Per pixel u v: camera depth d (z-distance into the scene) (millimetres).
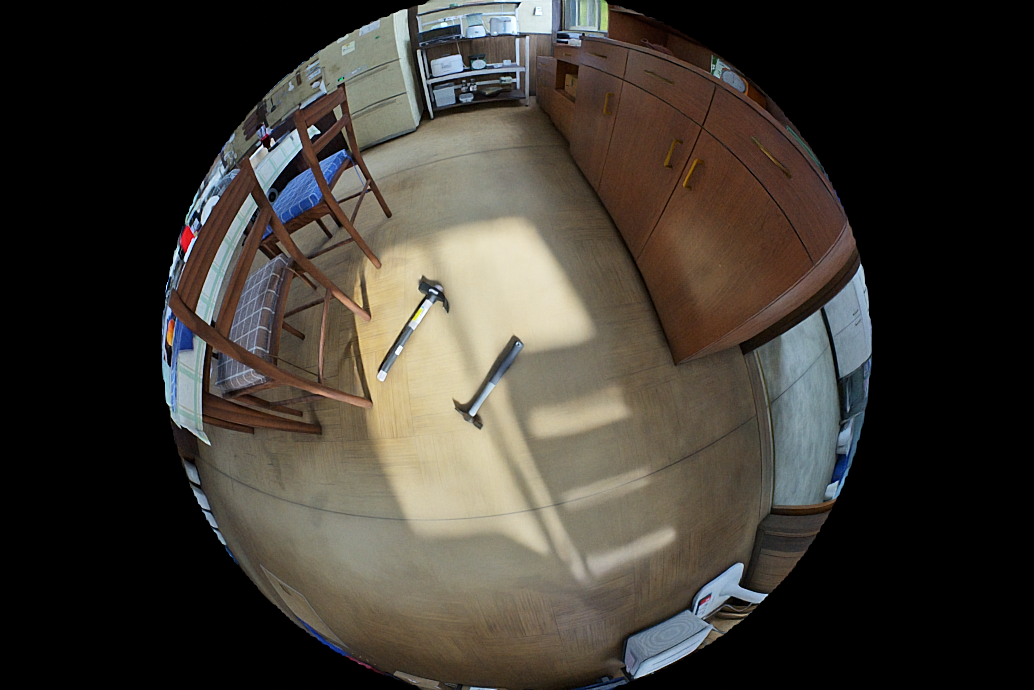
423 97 1552
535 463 760
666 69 252
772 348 858
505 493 729
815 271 199
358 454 759
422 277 978
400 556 632
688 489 695
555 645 457
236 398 422
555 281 960
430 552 647
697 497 679
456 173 1213
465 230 1053
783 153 124
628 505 698
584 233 1041
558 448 774
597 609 539
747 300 412
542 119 1497
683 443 756
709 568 534
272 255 1034
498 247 1016
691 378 831
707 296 563
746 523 584
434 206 1118
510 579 615
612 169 840
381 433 787
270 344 413
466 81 1488
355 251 1050
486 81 1507
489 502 719
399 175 1251
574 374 849
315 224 1168
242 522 498
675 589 524
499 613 550
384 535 659
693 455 737
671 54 273
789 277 263
